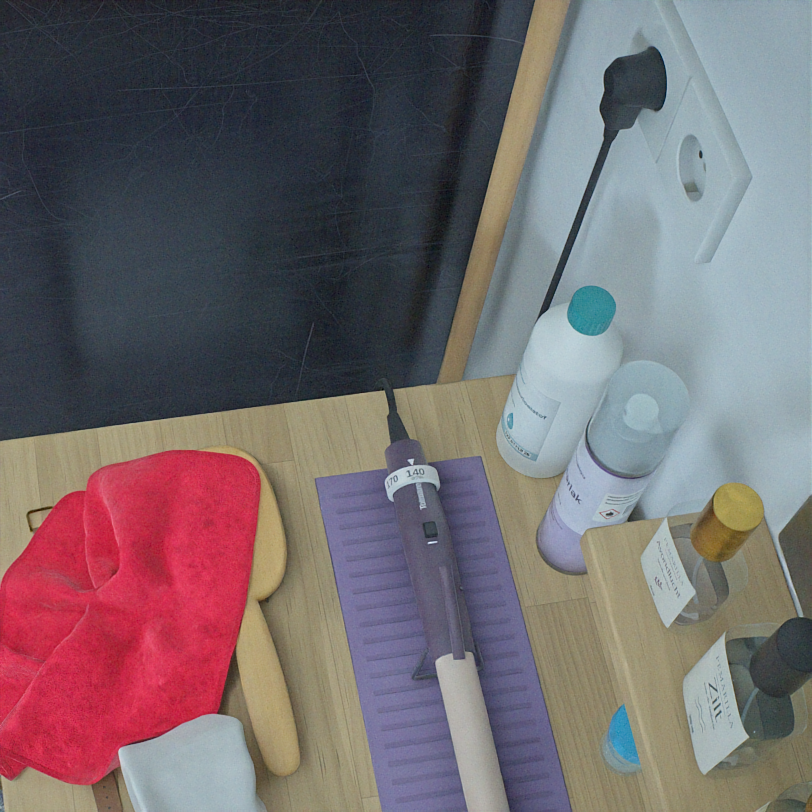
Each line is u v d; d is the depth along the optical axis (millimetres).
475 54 1021
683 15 782
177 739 820
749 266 753
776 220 713
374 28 982
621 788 871
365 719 889
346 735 887
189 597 902
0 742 860
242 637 887
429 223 1207
